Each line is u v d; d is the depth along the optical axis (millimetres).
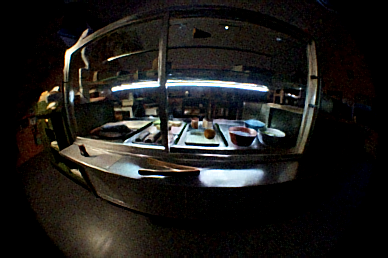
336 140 604
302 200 661
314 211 480
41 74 776
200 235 550
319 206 496
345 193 388
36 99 820
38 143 859
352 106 1545
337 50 1537
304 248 221
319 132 454
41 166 617
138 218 627
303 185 669
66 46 1293
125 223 554
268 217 617
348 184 455
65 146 642
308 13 1152
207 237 534
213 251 429
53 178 607
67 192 571
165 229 579
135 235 483
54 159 653
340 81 2003
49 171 656
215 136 658
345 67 1453
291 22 1872
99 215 533
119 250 331
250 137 499
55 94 391
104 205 645
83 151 381
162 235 529
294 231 408
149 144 511
